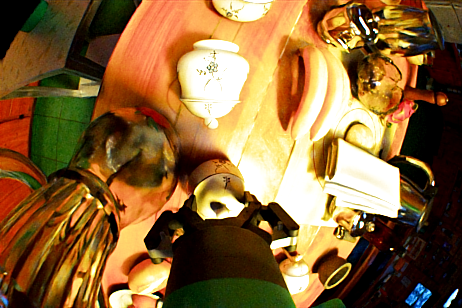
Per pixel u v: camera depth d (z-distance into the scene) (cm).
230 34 21.7
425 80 189.0
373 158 34.7
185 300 5.7
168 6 15.3
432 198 30.7
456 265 214.7
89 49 40.1
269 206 18.7
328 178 34.5
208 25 19.7
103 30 49.0
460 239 224.6
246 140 30.8
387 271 187.9
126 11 49.6
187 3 16.2
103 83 17.0
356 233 38.3
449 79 140.5
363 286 264.2
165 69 20.7
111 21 48.3
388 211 34.6
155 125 15.5
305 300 68.8
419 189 34.0
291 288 40.9
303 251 50.3
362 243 268.5
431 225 318.8
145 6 13.5
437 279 254.0
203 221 14.3
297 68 28.2
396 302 329.5
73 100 60.8
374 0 24.0
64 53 10.8
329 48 28.2
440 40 11.8
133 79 19.2
